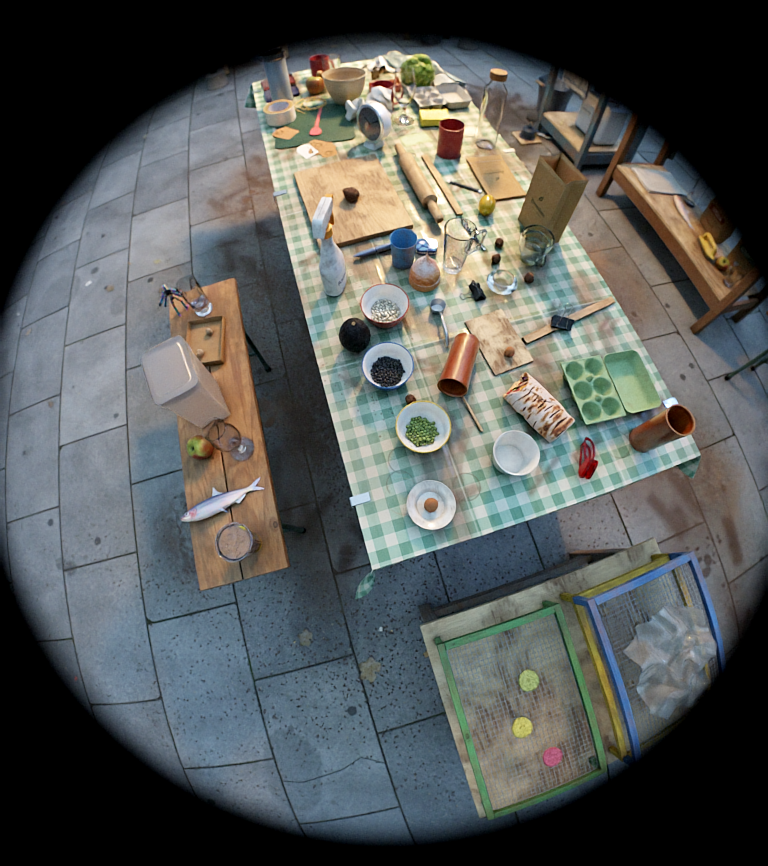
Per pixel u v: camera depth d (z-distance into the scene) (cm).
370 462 76.1
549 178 79.5
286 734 118.6
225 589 134.9
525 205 92.2
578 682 77.2
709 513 140.7
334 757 116.0
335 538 140.7
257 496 101.1
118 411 159.2
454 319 86.9
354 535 141.0
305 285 90.8
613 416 76.0
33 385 165.1
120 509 144.8
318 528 141.9
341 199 98.6
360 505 73.3
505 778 76.9
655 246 188.0
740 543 135.9
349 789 112.1
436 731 118.7
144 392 162.0
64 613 130.5
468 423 78.5
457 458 76.1
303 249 94.7
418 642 128.6
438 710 121.0
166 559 138.4
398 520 72.2
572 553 134.6
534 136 216.7
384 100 108.1
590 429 77.7
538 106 227.1
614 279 179.5
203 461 104.5
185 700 121.6
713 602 129.0
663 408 79.1
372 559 70.0
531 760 78.1
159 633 129.4
